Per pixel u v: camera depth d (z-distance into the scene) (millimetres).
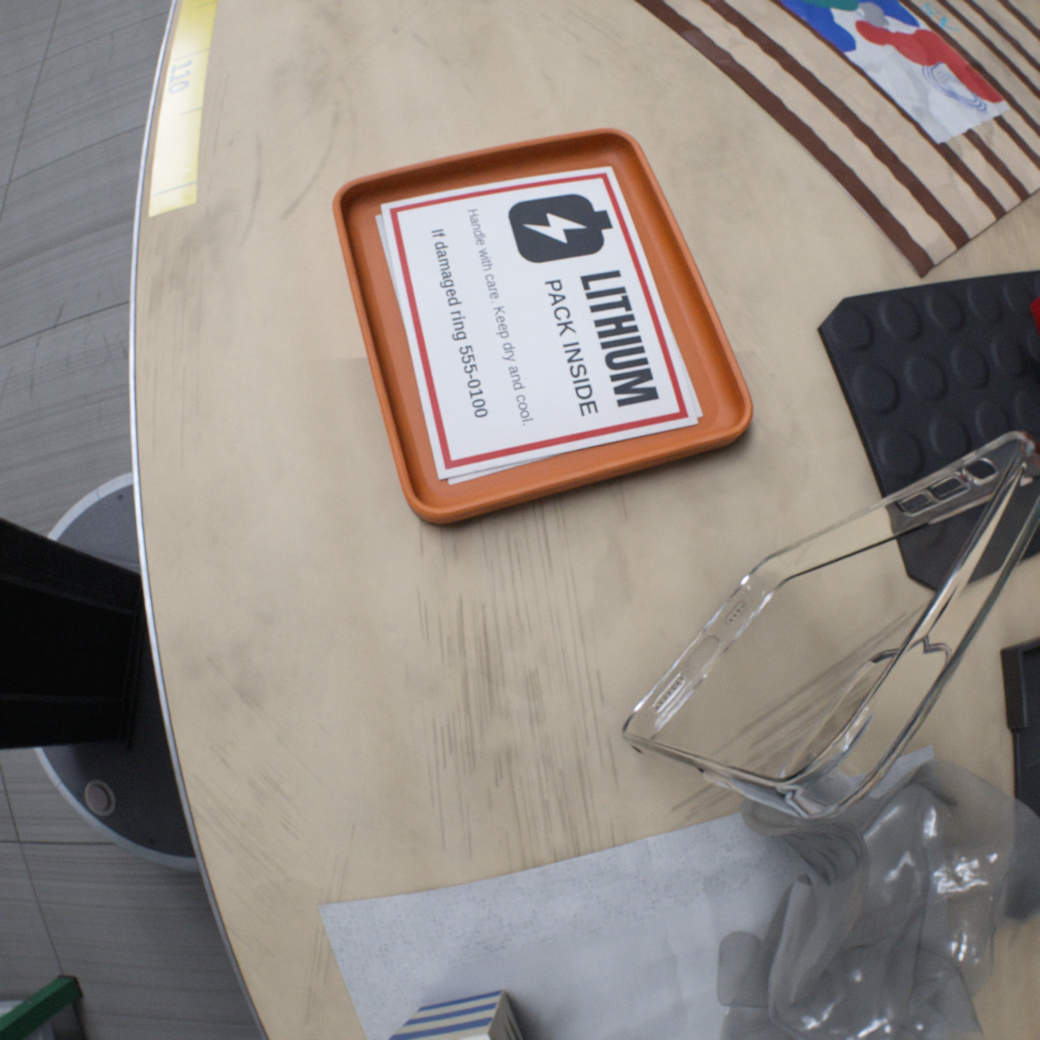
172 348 266
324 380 267
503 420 262
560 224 278
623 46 313
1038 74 351
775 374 279
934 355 282
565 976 226
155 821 802
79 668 703
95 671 742
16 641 571
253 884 227
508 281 271
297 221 281
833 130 310
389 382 263
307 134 290
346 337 271
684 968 229
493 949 228
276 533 254
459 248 273
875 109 317
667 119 303
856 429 277
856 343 280
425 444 260
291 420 263
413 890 232
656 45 315
